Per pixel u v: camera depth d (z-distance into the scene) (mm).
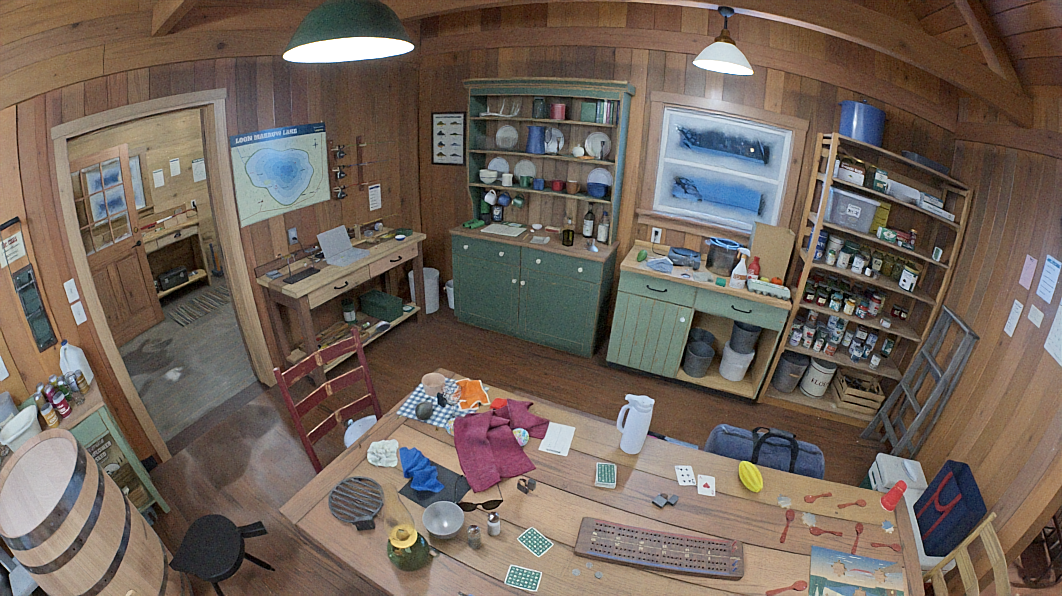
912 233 1893
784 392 2650
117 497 868
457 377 1669
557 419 1465
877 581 700
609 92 2401
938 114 1483
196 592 1153
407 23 2842
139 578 779
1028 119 613
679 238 2895
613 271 3206
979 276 1303
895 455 1746
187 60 1377
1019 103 622
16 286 784
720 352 3084
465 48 2913
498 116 3038
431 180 3651
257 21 1682
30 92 564
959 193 1452
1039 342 703
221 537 1161
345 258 2670
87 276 1211
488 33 2777
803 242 2452
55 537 473
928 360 1658
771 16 1289
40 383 934
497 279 3205
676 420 2544
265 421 2295
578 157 2726
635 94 2576
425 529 1015
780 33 1900
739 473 1172
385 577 861
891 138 1802
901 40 965
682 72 2356
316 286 2294
